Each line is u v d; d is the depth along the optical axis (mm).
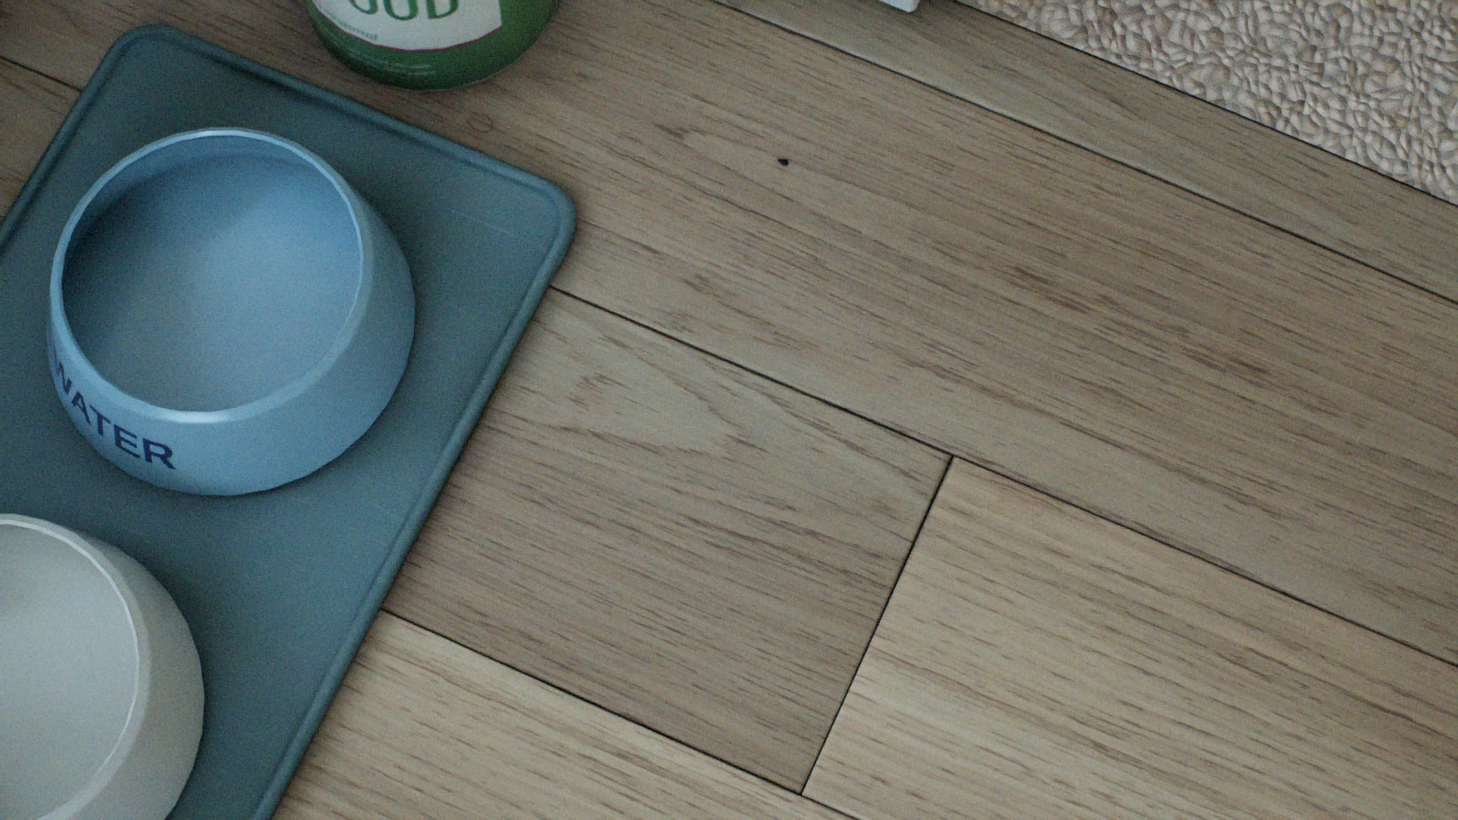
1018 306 1012
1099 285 1016
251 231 1008
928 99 1049
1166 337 1007
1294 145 1042
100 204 991
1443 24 1067
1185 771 936
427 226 1020
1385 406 996
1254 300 1014
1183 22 1065
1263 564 969
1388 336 1008
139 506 971
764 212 1027
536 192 1024
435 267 1012
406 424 986
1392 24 1066
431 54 1019
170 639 921
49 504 971
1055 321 1009
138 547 965
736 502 979
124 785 888
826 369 1000
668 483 981
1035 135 1043
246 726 937
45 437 982
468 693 947
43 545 955
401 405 989
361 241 959
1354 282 1018
